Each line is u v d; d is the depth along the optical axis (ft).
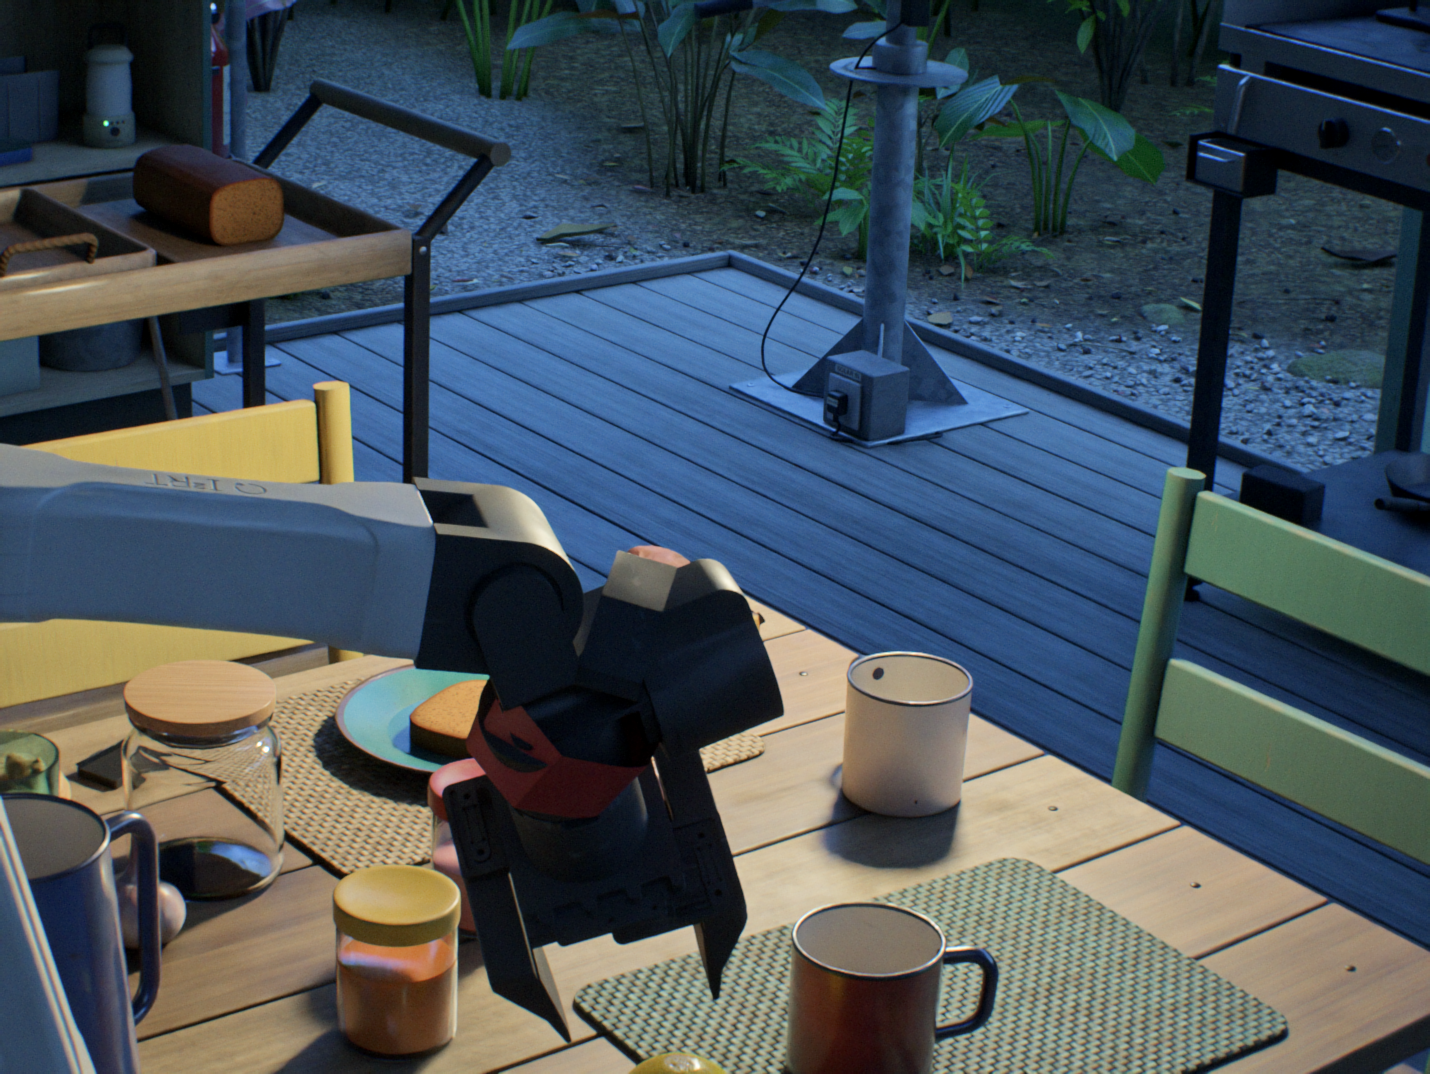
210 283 9.150
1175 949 5.392
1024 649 13.130
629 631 3.626
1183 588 7.219
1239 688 7.077
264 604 3.497
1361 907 10.743
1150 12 27.382
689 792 4.058
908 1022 4.764
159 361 10.655
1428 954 5.416
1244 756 7.067
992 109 22.240
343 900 4.879
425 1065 4.913
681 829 4.007
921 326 17.921
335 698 6.376
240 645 7.552
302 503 3.510
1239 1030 5.098
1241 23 12.894
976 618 13.475
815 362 17.377
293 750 6.102
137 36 15.577
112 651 7.331
